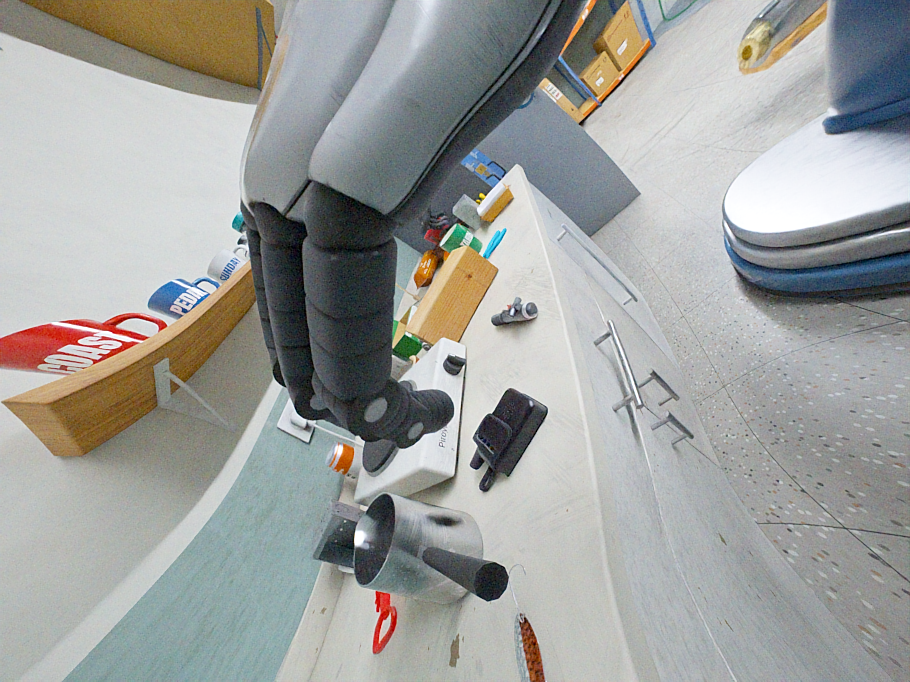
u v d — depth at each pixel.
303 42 0.054
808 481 0.669
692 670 0.215
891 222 0.651
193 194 0.785
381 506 0.334
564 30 0.056
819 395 0.721
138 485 0.435
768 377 0.816
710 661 0.236
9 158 0.616
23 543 0.388
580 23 2.970
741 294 1.011
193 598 0.412
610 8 3.247
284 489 0.552
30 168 0.620
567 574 0.210
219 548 0.442
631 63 3.162
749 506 0.714
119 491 0.425
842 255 0.705
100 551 0.400
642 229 1.727
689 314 1.198
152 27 1.015
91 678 0.371
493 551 0.285
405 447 0.111
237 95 1.228
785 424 0.737
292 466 0.594
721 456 0.820
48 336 0.389
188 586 0.414
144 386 0.418
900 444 0.632
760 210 0.824
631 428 0.414
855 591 0.598
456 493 0.392
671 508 0.361
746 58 1.227
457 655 0.243
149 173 0.745
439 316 0.627
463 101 0.051
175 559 0.419
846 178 0.716
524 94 0.061
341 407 0.079
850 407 0.683
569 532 0.234
